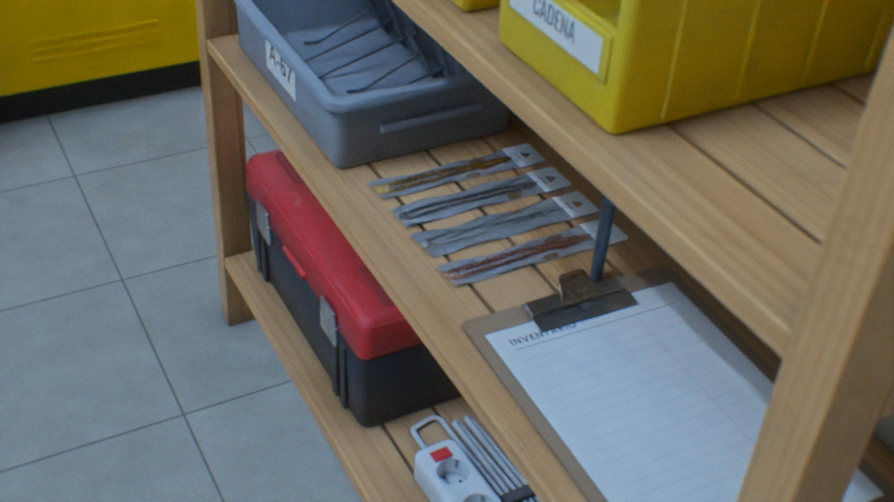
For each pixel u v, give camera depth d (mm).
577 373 938
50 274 1783
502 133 1255
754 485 597
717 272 583
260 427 1538
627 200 643
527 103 719
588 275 1053
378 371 1302
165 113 2205
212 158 1528
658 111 690
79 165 2041
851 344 506
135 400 1568
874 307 495
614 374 939
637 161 664
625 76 659
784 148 684
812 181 655
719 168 662
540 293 1027
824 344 521
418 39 1417
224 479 1460
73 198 1956
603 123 687
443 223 1109
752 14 678
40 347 1646
